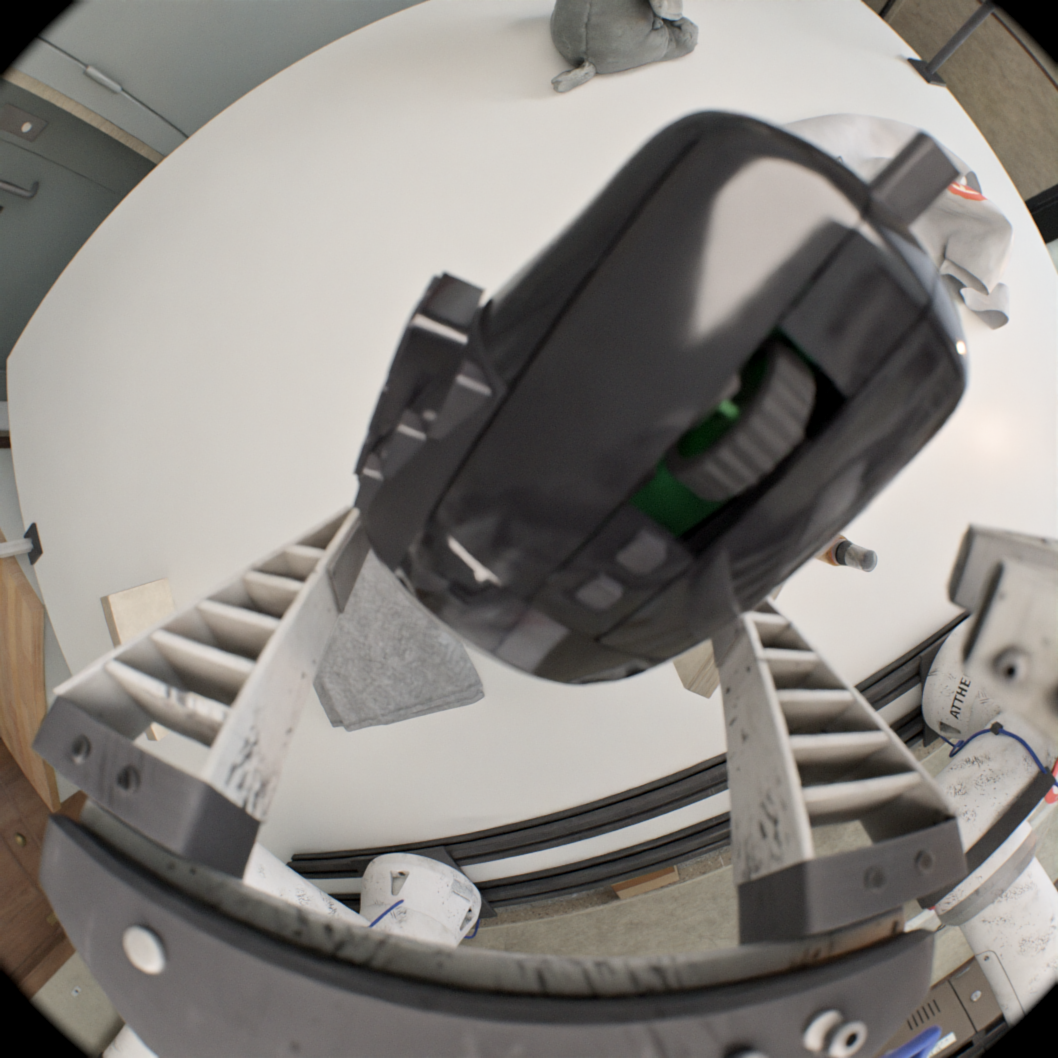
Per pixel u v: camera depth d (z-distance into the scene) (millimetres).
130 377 441
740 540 55
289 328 419
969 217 269
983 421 368
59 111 258
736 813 68
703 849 419
